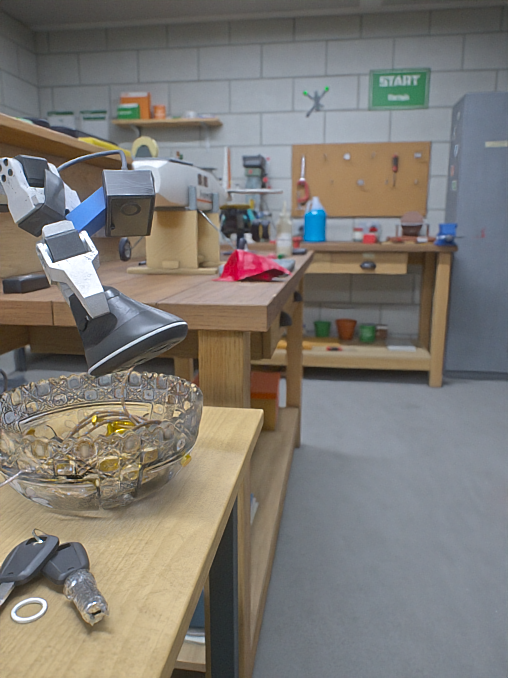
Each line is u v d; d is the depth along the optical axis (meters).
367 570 1.608
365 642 1.330
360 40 3.634
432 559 1.662
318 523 1.863
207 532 0.443
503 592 1.512
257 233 1.992
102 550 0.419
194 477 0.541
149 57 3.856
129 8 3.509
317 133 3.796
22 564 0.375
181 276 1.178
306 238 3.662
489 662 1.269
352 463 2.335
